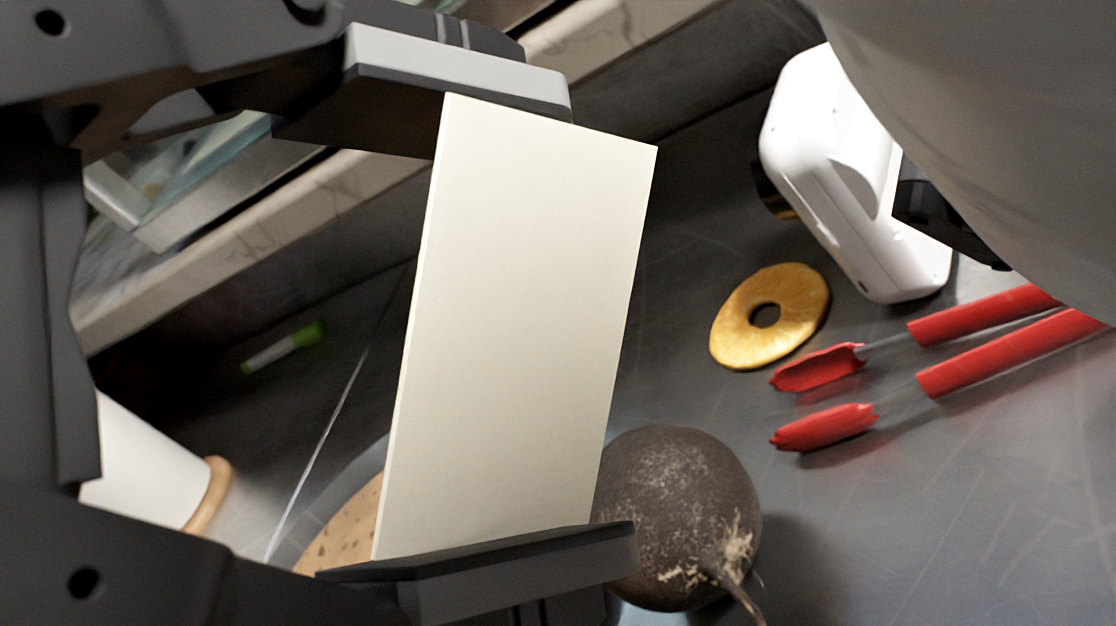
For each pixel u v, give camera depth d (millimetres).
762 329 553
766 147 448
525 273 129
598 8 546
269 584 93
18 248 86
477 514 132
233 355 1176
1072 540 366
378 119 129
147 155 6996
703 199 697
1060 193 77
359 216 973
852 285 536
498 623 116
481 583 111
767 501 476
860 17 51
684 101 773
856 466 454
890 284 478
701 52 736
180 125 118
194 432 1090
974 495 404
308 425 896
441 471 126
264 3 107
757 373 540
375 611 100
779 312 562
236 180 753
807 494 462
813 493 460
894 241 458
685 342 602
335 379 924
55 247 89
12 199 86
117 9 90
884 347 473
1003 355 423
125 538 81
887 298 488
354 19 121
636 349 632
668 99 775
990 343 423
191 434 1092
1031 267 111
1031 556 372
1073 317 407
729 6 701
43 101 86
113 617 79
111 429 874
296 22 109
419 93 123
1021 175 79
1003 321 445
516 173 125
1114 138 64
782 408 510
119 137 111
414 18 128
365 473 748
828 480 460
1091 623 342
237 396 1073
